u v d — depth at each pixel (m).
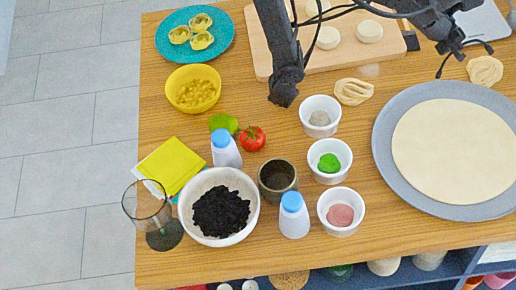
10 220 2.182
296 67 1.116
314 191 1.098
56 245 2.099
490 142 1.107
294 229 1.015
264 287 1.273
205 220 1.063
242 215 1.063
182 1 2.810
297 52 1.116
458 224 1.028
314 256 1.022
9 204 2.225
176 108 1.221
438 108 1.167
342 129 1.176
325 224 1.007
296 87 1.253
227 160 1.095
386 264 1.204
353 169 1.118
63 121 2.442
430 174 1.080
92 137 2.375
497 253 1.213
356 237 1.034
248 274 1.035
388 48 1.265
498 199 1.045
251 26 1.351
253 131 1.145
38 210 2.195
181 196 1.054
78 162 2.308
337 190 1.049
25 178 2.289
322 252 1.024
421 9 0.942
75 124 2.425
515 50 1.249
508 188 1.056
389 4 0.972
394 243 1.020
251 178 1.130
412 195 1.068
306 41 1.304
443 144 1.116
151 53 1.361
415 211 1.052
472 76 1.205
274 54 1.090
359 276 1.265
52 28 2.795
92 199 2.198
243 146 1.143
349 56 1.263
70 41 2.727
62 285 2.005
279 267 1.022
